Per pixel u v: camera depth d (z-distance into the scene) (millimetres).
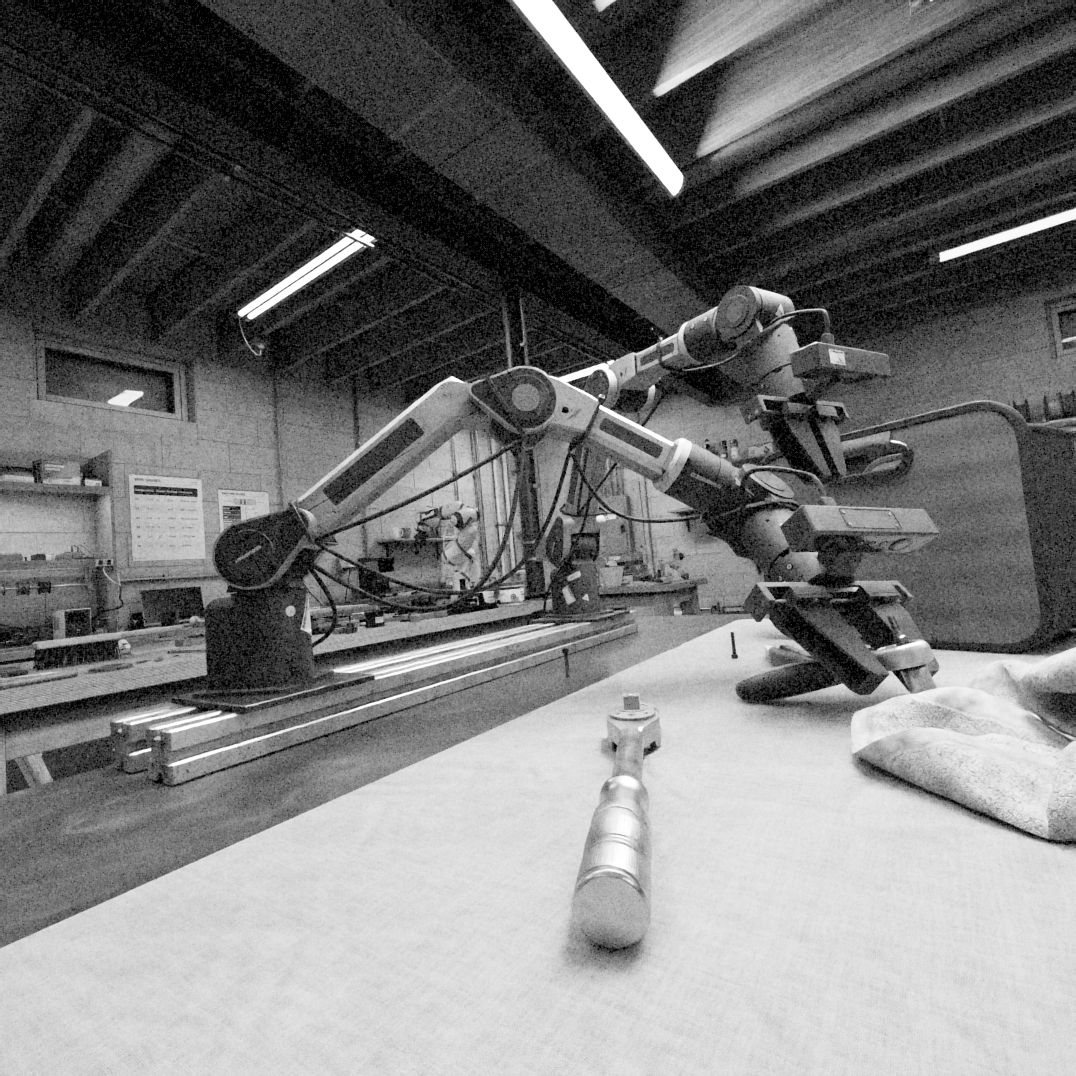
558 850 266
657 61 1943
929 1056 144
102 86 1518
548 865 254
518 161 1951
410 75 1583
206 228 2902
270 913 235
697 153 2277
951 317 4236
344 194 2017
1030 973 168
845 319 4100
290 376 4215
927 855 235
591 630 928
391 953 203
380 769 408
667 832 275
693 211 2698
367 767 415
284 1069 158
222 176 2122
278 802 361
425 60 1541
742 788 318
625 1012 167
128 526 3278
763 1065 146
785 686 469
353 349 4265
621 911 192
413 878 253
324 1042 166
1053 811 238
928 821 263
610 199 2314
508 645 745
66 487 2842
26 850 321
